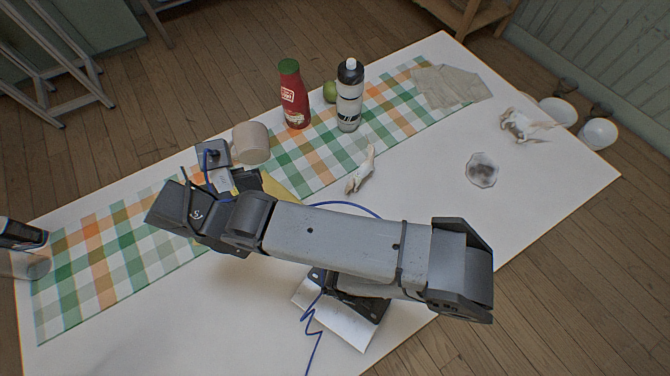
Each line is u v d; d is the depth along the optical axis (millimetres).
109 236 712
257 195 318
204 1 2386
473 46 2104
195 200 341
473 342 1244
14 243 653
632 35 1542
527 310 1300
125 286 658
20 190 1601
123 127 1795
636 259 1398
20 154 1711
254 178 449
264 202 319
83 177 1635
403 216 729
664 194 1553
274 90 1925
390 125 860
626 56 1605
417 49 1012
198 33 2200
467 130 850
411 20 2247
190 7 2350
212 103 1878
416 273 252
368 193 760
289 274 667
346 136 843
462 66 971
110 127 1796
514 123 834
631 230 1464
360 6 2335
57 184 1616
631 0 1481
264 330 615
